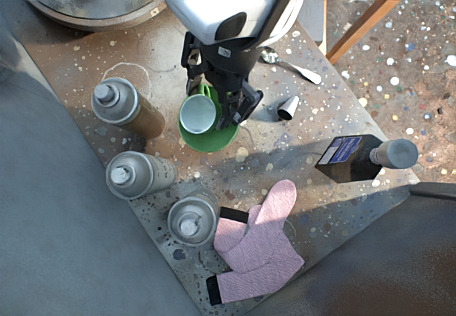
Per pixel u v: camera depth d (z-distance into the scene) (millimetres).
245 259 462
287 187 475
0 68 302
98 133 486
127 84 323
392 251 374
